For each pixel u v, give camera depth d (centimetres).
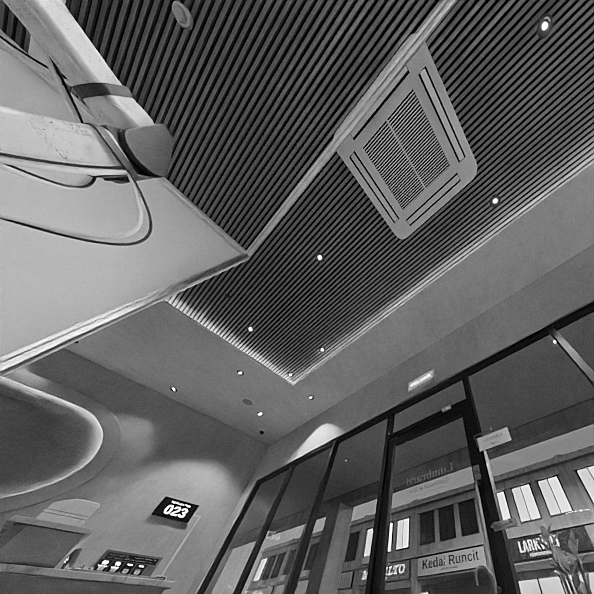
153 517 320.1
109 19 159.0
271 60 172.2
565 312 211.0
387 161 204.6
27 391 284.5
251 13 158.2
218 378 364.9
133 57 170.3
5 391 272.8
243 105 185.2
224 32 163.0
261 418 430.9
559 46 169.9
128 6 156.2
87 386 325.5
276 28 162.2
